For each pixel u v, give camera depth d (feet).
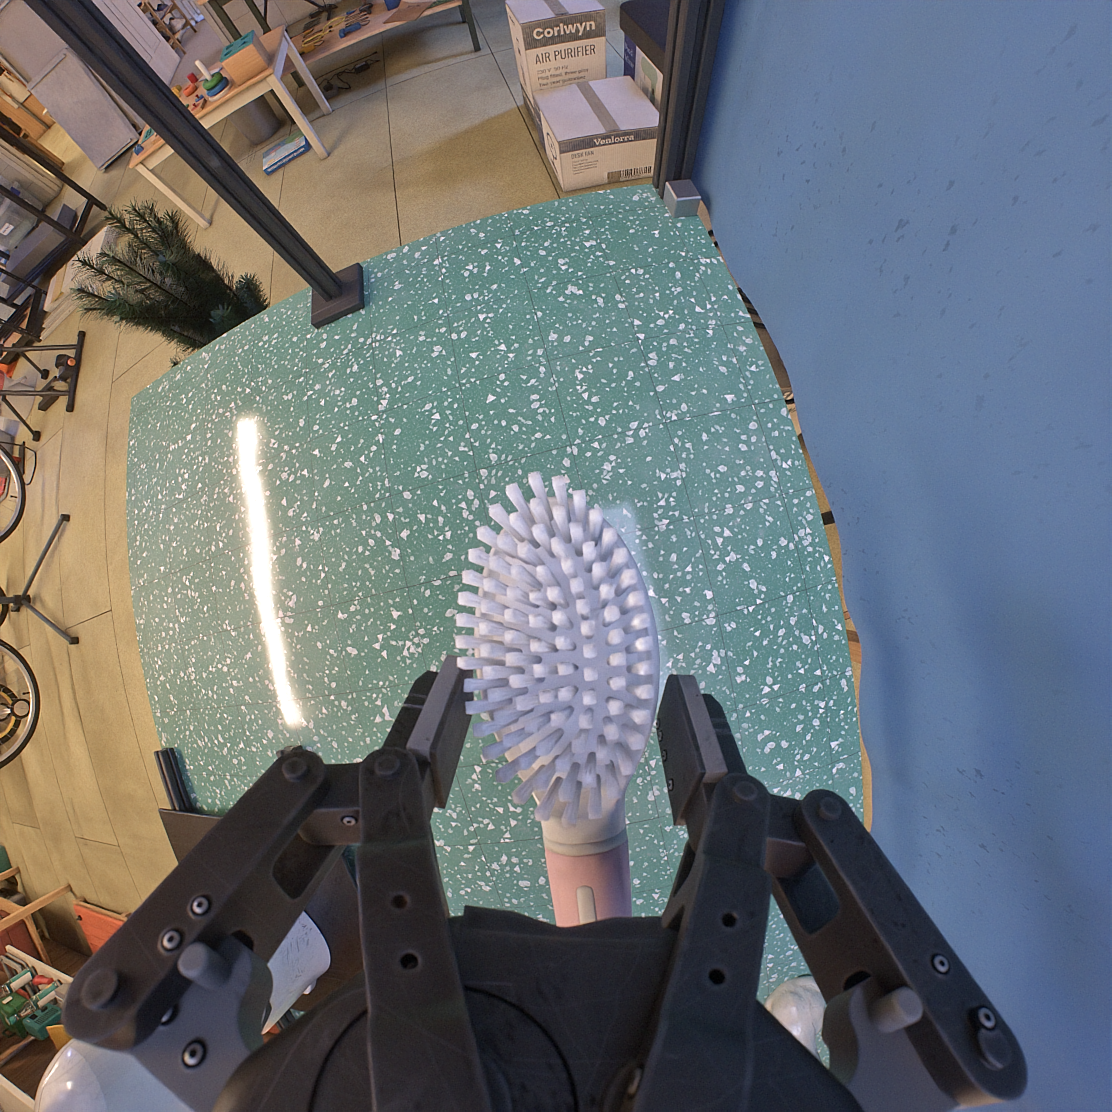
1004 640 0.458
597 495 1.065
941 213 0.380
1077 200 0.199
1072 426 0.299
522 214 1.158
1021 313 0.316
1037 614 0.386
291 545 1.139
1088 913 0.257
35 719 3.630
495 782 1.032
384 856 0.166
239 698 1.124
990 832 0.461
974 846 0.507
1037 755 0.383
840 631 0.977
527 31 2.694
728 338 1.064
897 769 0.781
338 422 1.154
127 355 4.601
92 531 4.387
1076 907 0.276
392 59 4.674
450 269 1.162
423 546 1.097
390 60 4.675
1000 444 0.422
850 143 0.460
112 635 4.192
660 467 1.055
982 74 0.222
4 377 4.307
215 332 2.086
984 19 0.184
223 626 1.148
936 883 0.600
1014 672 0.447
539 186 4.020
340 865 0.965
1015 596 0.428
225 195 0.638
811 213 0.654
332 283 1.091
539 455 1.086
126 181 5.403
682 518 1.041
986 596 0.490
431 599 1.084
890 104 0.350
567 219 1.141
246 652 1.131
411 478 1.115
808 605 0.992
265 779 0.205
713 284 1.080
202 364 1.251
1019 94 0.202
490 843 1.018
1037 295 0.285
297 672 1.108
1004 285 0.325
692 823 0.262
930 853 0.642
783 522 1.015
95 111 4.507
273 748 1.100
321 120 4.637
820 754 0.954
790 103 0.508
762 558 1.014
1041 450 0.355
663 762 0.346
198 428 1.223
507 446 1.096
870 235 0.543
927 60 0.264
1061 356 0.283
